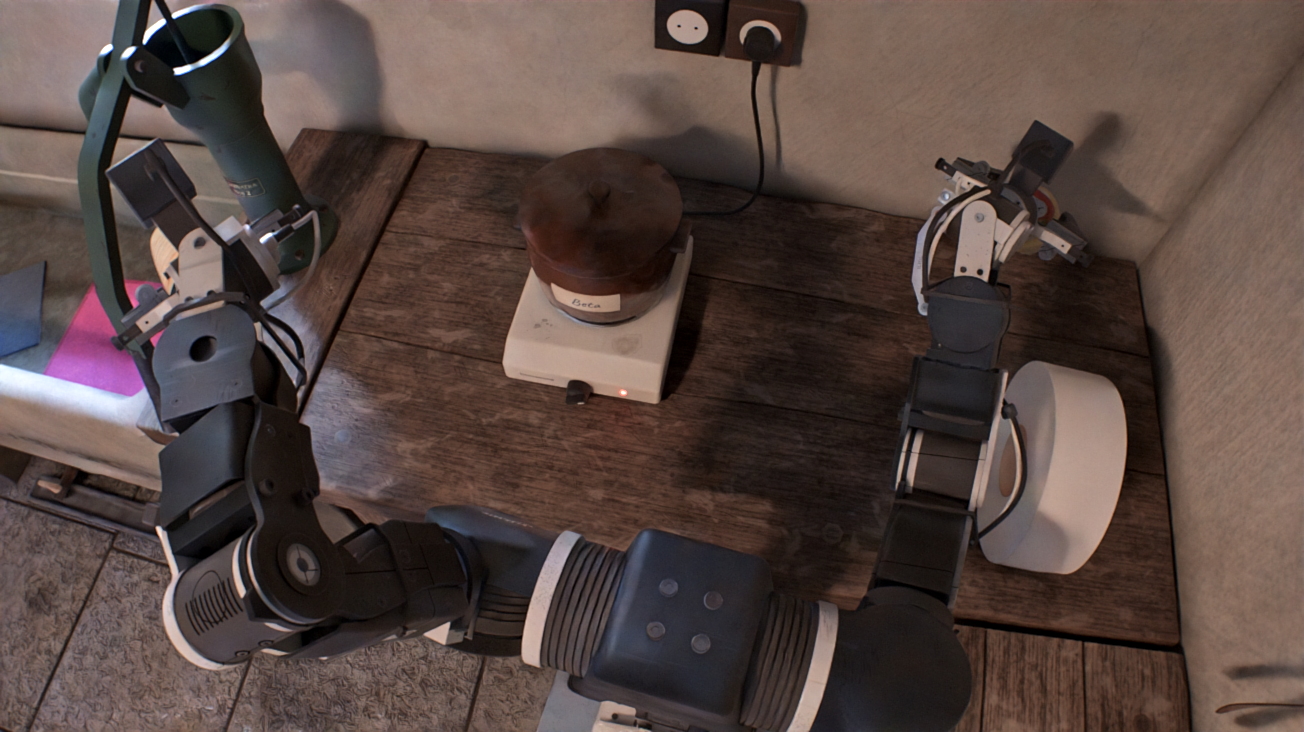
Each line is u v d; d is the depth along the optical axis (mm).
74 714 1558
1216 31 809
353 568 423
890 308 1101
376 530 464
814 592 907
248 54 874
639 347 995
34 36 1191
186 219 480
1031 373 860
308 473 426
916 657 516
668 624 506
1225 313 909
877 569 606
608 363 989
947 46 926
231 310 437
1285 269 798
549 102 1147
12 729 1531
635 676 489
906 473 672
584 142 1206
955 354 644
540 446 994
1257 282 849
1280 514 743
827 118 1070
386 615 433
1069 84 925
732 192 1208
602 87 1104
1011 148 1036
